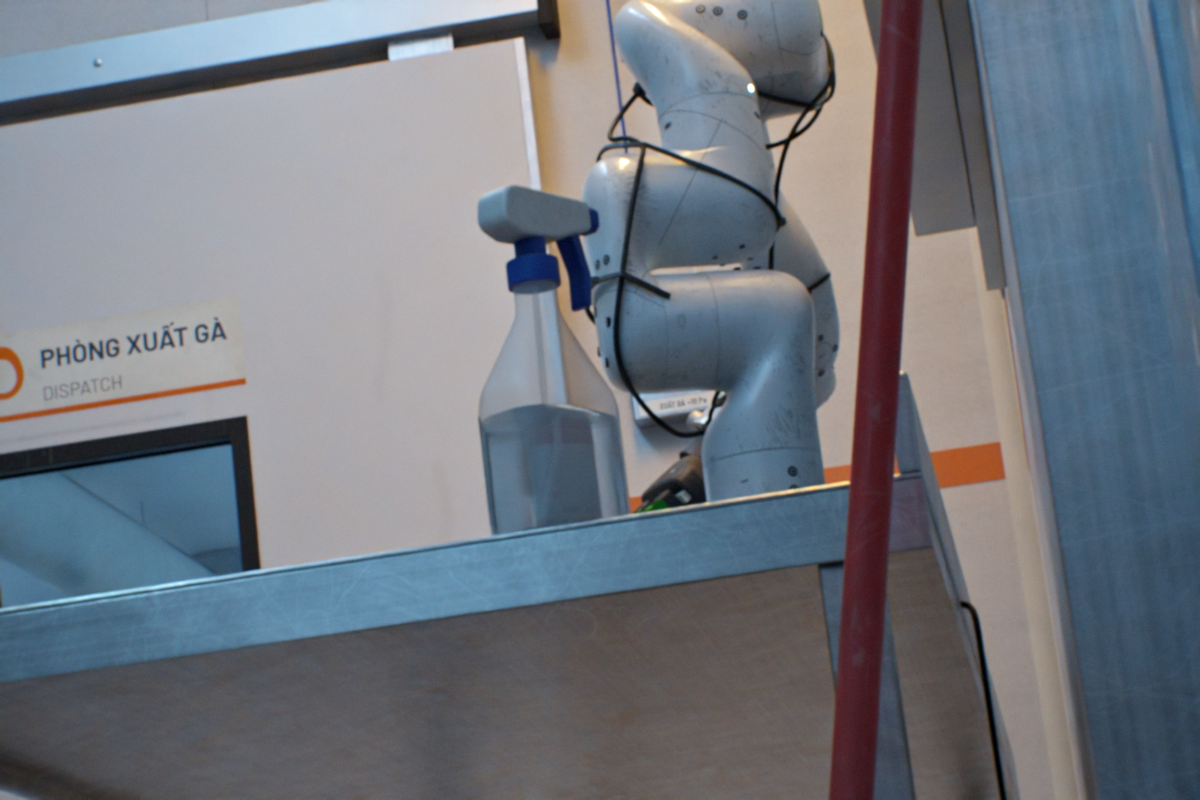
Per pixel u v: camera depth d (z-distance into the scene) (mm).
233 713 2109
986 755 2774
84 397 4643
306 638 1806
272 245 4651
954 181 2674
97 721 2078
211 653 1894
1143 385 1291
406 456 4540
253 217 4667
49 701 1987
